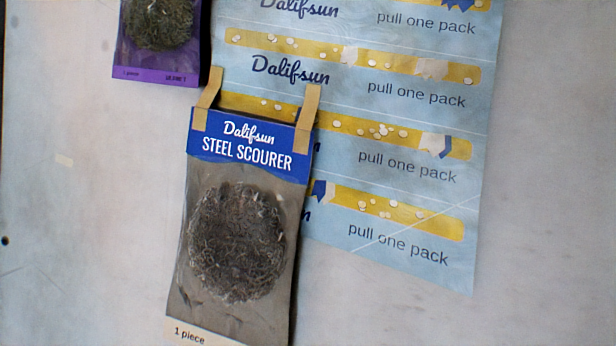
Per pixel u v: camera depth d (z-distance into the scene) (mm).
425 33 336
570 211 318
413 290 345
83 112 433
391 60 340
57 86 442
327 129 352
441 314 339
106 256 421
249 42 375
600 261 312
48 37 447
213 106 382
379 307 352
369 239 333
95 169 427
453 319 337
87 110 432
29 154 449
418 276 315
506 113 331
